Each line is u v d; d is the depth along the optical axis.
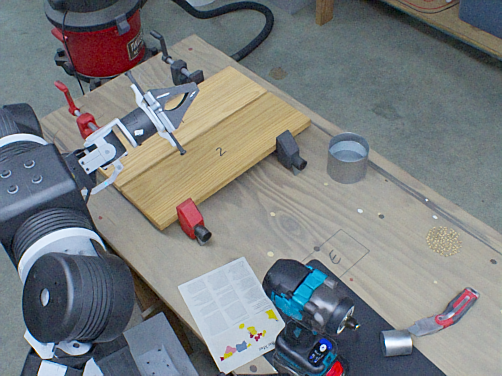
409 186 1.356
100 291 0.673
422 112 2.572
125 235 1.300
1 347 1.945
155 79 1.638
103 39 2.478
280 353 1.022
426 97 2.632
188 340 1.933
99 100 1.591
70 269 0.657
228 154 1.347
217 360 1.107
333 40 2.925
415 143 2.456
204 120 1.423
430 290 1.182
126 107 1.569
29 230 0.721
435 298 1.170
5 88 2.793
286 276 0.889
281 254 1.252
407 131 2.502
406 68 2.765
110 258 0.715
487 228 1.273
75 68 2.639
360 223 1.295
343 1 3.138
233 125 1.408
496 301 1.161
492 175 2.328
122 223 1.322
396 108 2.595
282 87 2.716
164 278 1.226
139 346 1.417
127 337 1.434
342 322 0.864
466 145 2.437
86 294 0.659
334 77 2.746
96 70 2.602
